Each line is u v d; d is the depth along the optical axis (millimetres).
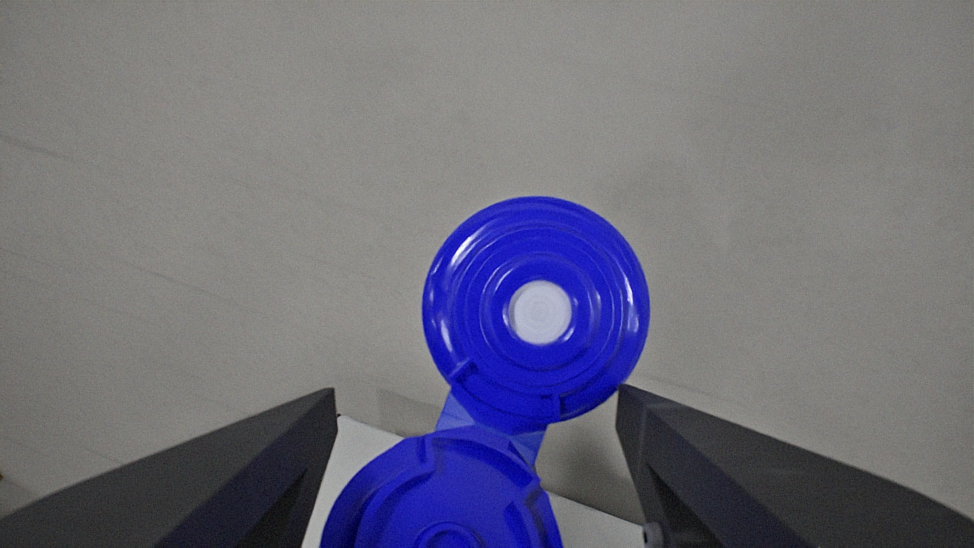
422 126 312
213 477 96
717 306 315
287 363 491
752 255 291
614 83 264
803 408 335
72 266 517
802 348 312
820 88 238
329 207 369
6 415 808
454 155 315
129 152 403
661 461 120
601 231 142
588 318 134
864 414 324
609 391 143
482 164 313
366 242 376
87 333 582
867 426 328
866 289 281
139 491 91
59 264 523
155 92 362
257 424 118
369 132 326
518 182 312
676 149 272
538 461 452
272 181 373
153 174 408
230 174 382
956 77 220
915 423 316
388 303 404
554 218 141
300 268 414
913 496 87
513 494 136
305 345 467
